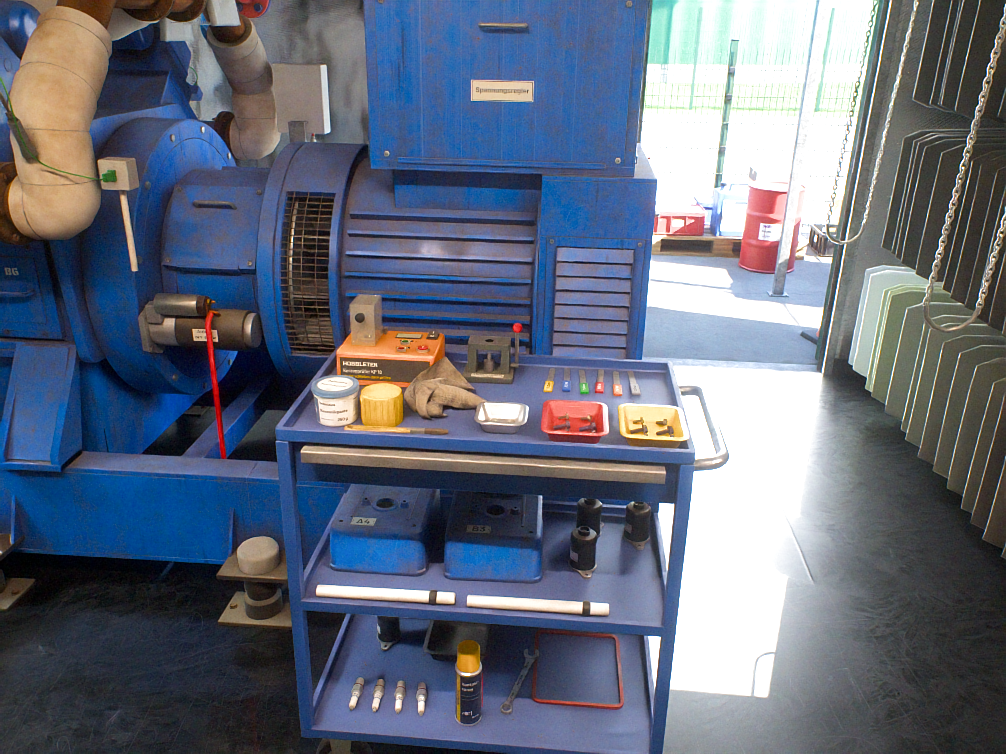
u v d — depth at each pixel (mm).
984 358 2940
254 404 3320
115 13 2436
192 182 2578
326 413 1602
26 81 1917
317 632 2392
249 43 2945
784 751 2036
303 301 2537
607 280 2304
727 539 2859
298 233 2461
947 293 3475
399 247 2377
